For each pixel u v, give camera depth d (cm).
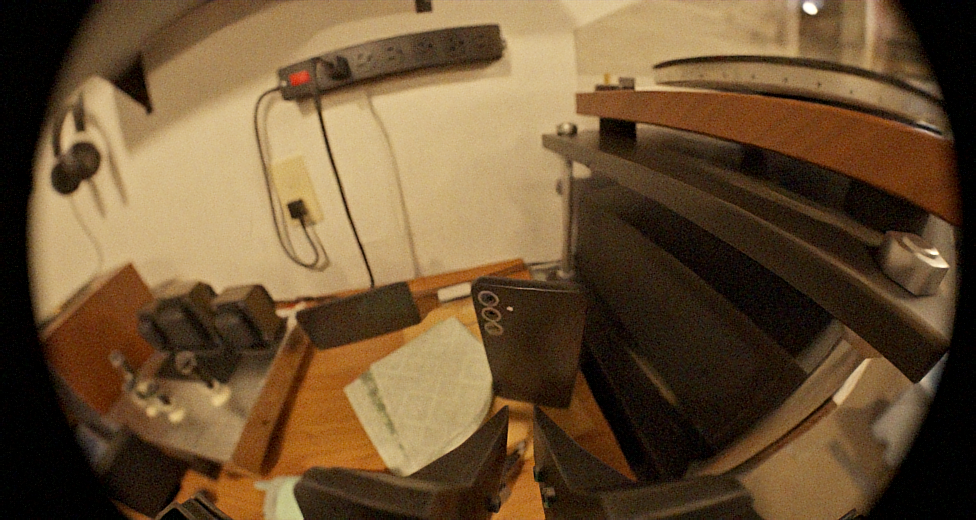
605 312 32.8
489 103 36.6
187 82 23.3
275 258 40.2
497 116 37.7
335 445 20.4
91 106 15.8
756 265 16.5
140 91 19.6
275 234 38.3
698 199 11.2
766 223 7.8
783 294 13.2
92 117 16.8
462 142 38.5
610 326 30.6
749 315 12.7
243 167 32.1
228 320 21.9
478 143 39.1
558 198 46.0
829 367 5.7
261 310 26.0
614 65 36.6
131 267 24.9
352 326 32.1
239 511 12.0
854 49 45.7
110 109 18.4
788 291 13.3
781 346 10.1
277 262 40.6
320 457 19.0
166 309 20.7
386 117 34.5
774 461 44.7
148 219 29.5
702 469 12.7
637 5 32.1
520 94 36.7
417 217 42.6
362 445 20.7
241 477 15.1
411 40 28.2
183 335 21.2
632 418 20.1
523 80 35.8
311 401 24.9
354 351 32.1
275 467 17.1
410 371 28.2
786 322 11.3
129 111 20.5
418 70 31.8
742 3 32.4
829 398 6.6
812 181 11.0
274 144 32.1
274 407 21.6
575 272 41.2
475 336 33.0
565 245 36.8
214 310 23.0
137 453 8.7
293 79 26.3
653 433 18.3
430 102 34.9
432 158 38.7
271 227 37.6
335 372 28.9
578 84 37.3
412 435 21.3
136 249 30.6
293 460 18.2
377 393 26.0
